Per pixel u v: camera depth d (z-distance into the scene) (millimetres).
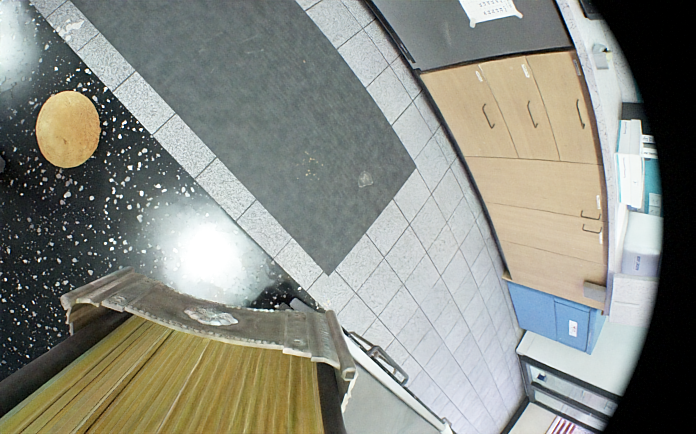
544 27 681
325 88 1264
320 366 69
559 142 956
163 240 359
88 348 58
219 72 1099
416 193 1532
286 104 1213
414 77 1443
